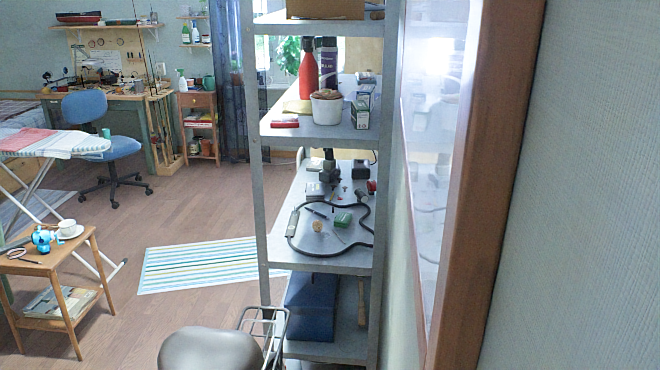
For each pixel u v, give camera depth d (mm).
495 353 179
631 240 88
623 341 88
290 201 1835
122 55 4297
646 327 81
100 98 3671
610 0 100
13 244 2020
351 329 1726
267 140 1282
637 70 88
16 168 3767
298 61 3915
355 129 1328
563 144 124
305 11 1228
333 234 1605
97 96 3644
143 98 3851
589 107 109
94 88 3914
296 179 2031
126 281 2709
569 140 121
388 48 1138
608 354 93
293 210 1706
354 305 1852
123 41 4226
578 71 116
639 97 87
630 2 91
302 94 1617
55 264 1919
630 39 91
